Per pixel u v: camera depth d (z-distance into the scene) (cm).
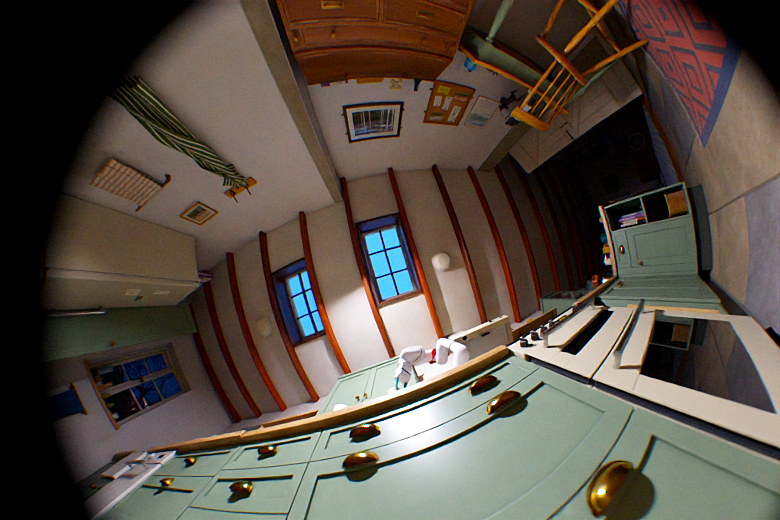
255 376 132.4
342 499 16.1
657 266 62.3
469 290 223.5
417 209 188.2
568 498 9.9
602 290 87.1
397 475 22.3
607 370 25.8
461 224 209.8
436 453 26.7
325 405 96.1
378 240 358.6
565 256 286.8
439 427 33.5
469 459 23.5
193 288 48.9
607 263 110.0
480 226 219.5
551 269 278.3
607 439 14.4
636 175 170.4
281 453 25.7
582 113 60.7
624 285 77.6
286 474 18.6
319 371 169.0
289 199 101.9
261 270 127.8
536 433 23.9
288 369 153.0
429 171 184.5
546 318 181.8
